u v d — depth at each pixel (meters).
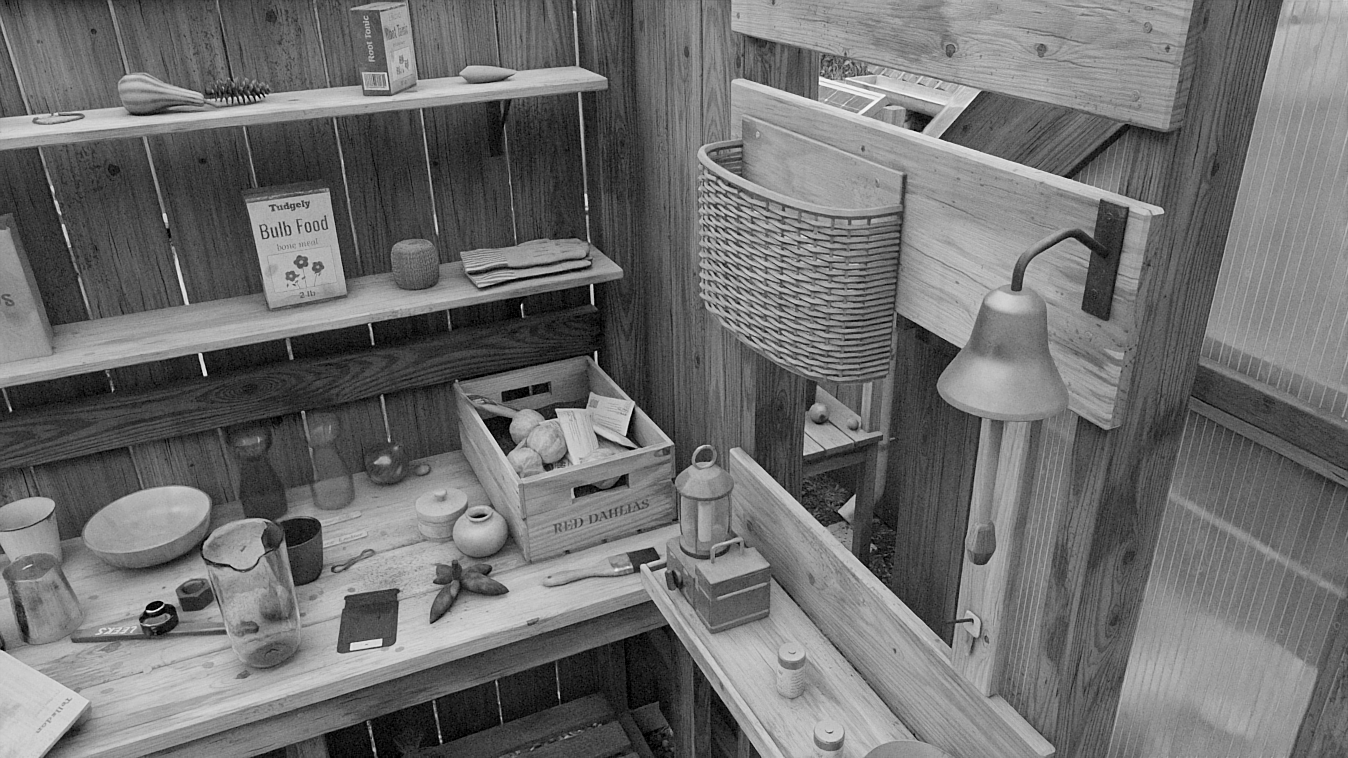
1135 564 0.902
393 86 1.518
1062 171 1.069
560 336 1.950
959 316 0.926
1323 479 0.901
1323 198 0.850
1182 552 1.065
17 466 1.628
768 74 1.217
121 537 1.670
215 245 1.655
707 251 1.190
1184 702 1.104
